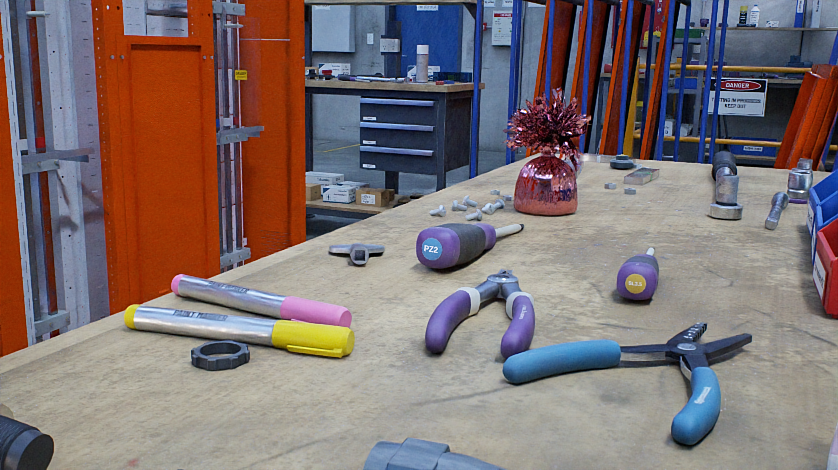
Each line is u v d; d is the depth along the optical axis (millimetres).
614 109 4300
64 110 2420
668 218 879
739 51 8047
